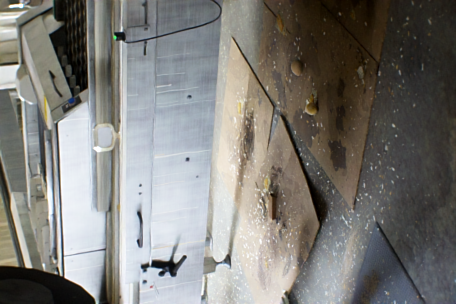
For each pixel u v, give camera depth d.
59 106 3.085
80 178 3.212
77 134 3.102
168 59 2.569
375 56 2.888
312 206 3.505
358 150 3.093
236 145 4.282
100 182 3.198
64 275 3.450
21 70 3.589
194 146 2.776
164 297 3.104
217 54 2.613
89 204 3.291
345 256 3.323
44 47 3.359
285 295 3.897
